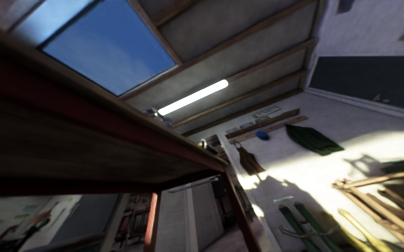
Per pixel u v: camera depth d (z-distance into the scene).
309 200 1.113
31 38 1.202
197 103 2.181
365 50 1.207
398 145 1.140
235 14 1.234
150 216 0.579
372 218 0.893
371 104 1.475
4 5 0.846
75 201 2.789
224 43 1.333
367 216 0.910
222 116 2.668
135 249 2.382
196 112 2.382
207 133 2.610
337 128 1.505
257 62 1.737
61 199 3.148
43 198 3.330
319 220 0.996
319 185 1.164
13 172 0.304
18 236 2.693
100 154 0.316
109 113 0.195
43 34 1.235
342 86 1.657
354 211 0.954
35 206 3.145
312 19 1.414
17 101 0.115
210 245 1.572
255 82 2.042
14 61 0.127
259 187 1.374
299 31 1.497
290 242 0.973
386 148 1.161
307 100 2.089
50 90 0.140
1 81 0.110
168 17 1.102
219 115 2.616
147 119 0.244
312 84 2.071
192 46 1.399
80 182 0.432
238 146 1.964
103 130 0.173
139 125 0.242
